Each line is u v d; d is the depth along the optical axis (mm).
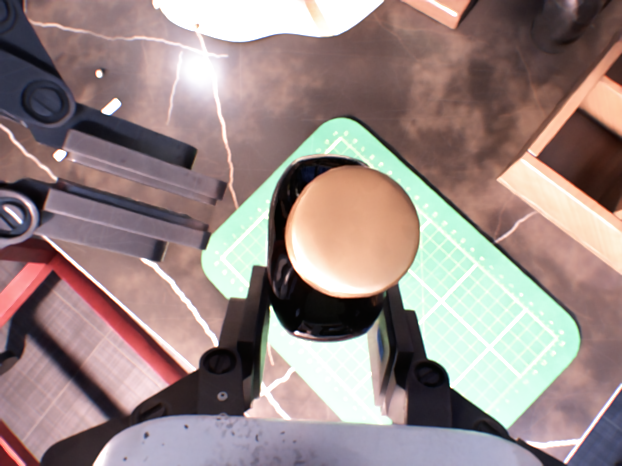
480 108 378
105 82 413
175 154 123
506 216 365
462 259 361
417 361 139
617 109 328
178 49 411
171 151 122
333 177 107
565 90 373
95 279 391
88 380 1136
